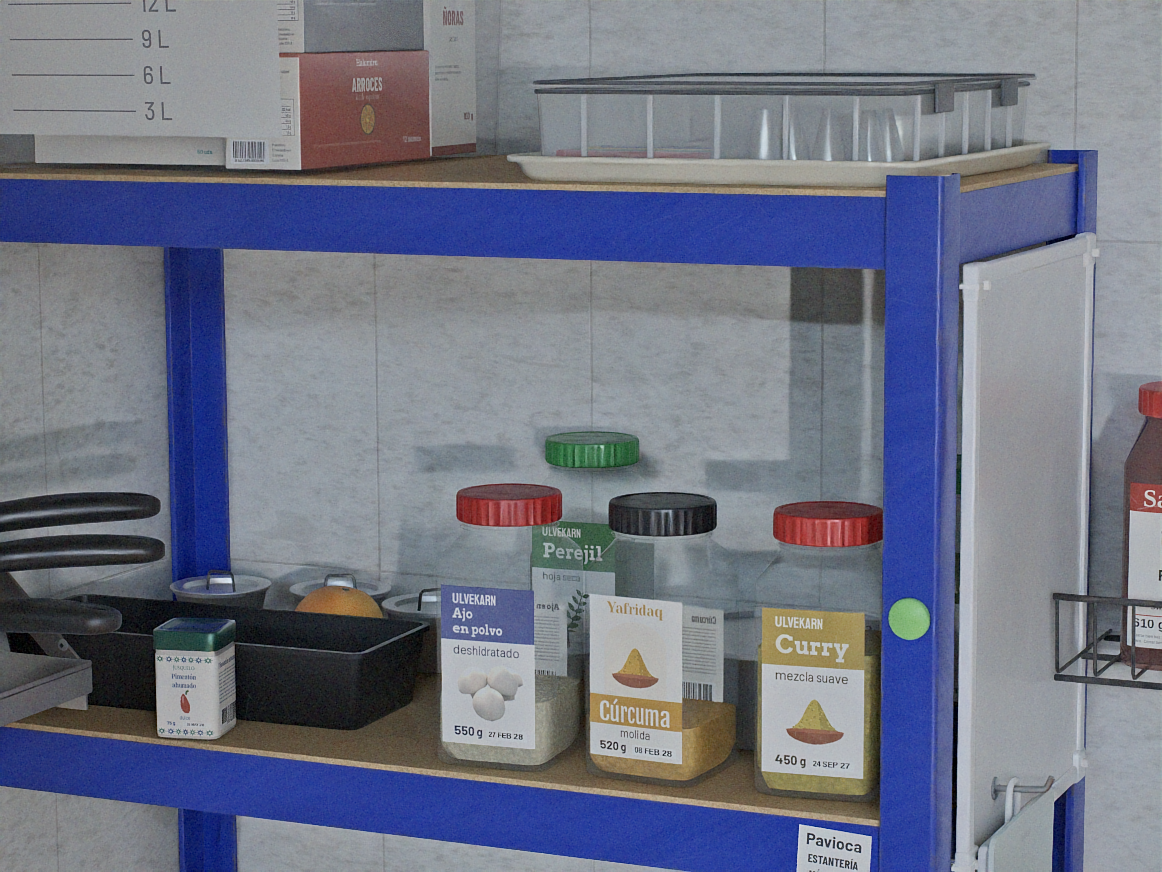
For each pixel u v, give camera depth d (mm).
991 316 1867
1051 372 2014
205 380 2481
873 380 2245
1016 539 1953
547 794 1958
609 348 2334
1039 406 1989
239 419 2487
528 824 1967
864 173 1837
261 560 2497
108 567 2427
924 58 2194
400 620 2195
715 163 1869
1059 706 2086
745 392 2291
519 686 1971
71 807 2396
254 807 2057
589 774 1979
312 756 2033
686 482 2322
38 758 2129
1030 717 2012
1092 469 2182
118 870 2467
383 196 1949
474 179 1957
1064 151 2146
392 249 1952
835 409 2261
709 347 2298
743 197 1842
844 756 1894
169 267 2438
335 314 2435
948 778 1859
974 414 1835
